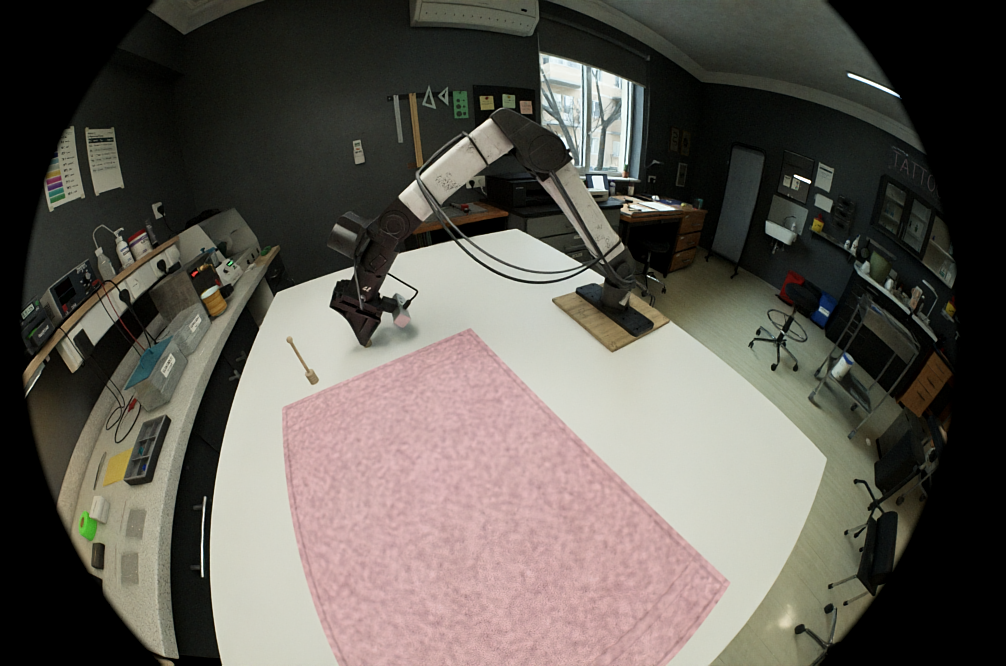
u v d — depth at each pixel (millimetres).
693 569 171
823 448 759
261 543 203
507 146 332
